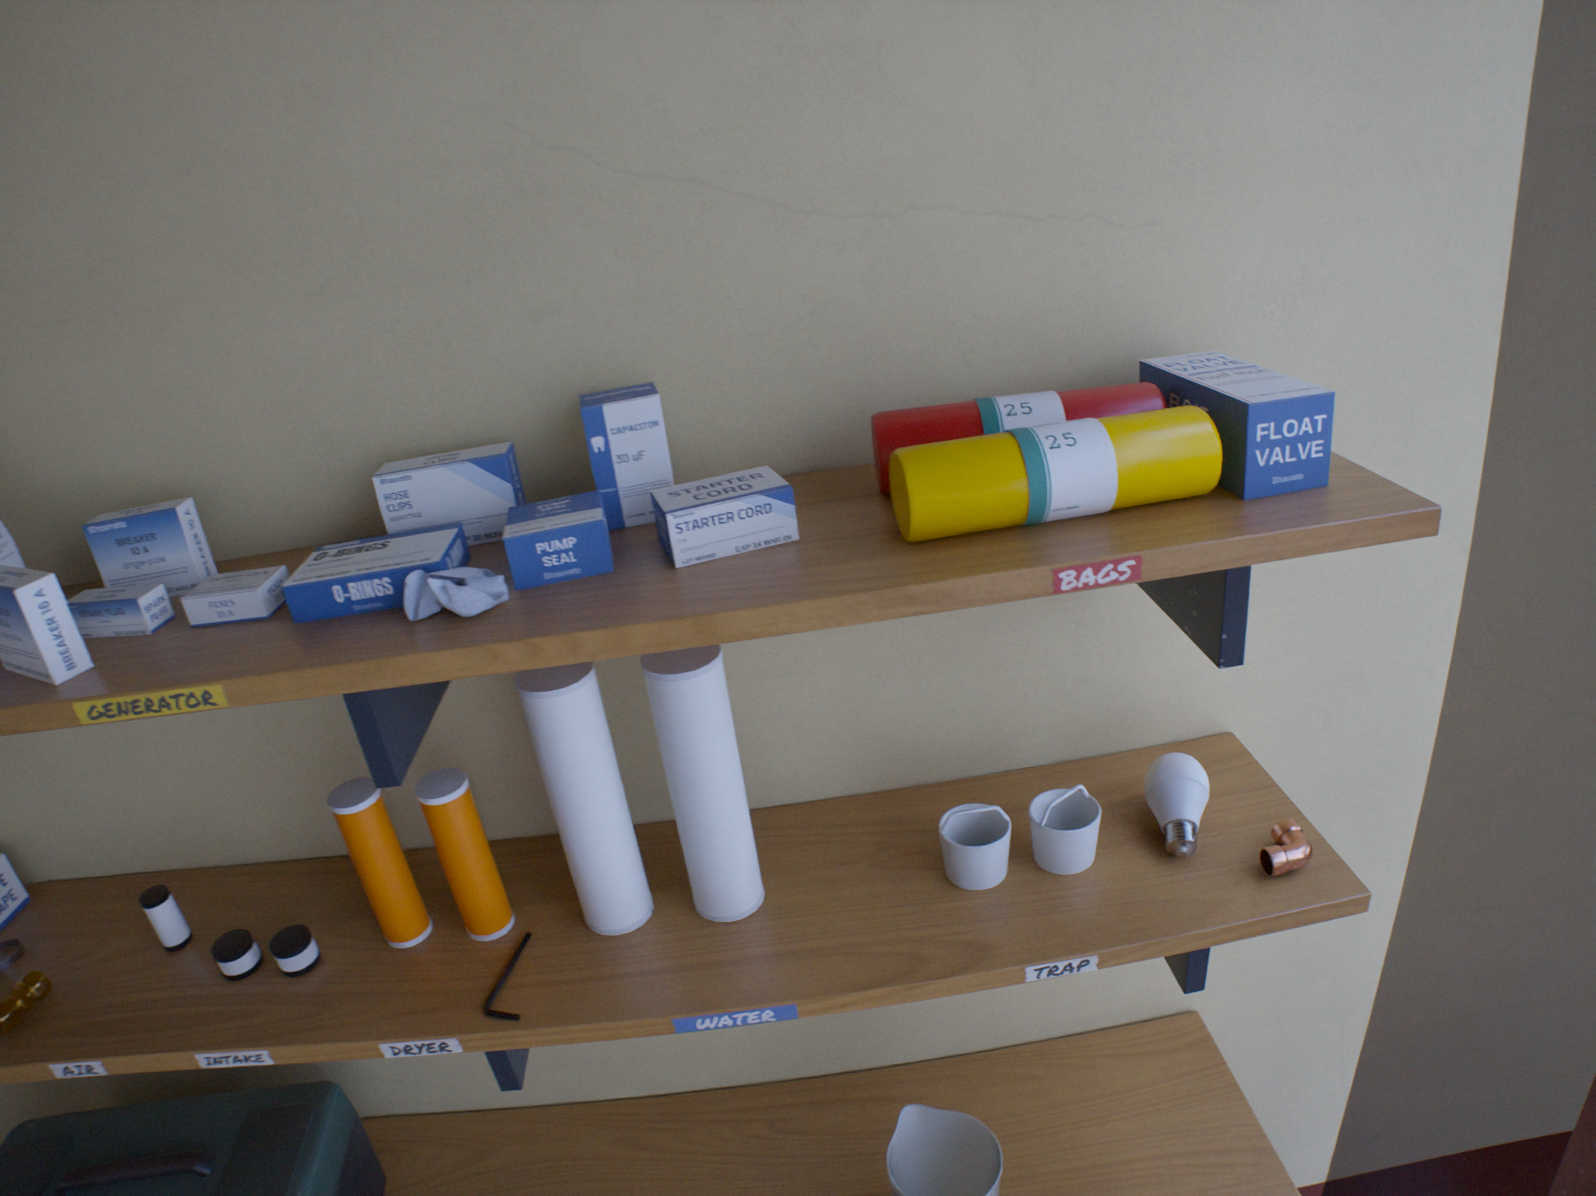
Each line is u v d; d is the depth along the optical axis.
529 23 0.679
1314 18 0.711
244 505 0.805
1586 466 0.883
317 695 0.593
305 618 0.656
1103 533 0.628
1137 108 0.732
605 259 0.752
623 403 0.718
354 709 0.643
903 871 0.845
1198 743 0.956
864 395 0.809
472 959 0.797
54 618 0.602
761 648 0.893
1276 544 0.599
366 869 0.779
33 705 0.583
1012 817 0.894
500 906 0.816
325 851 0.951
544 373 0.783
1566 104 0.747
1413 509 0.599
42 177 0.686
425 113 0.698
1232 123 0.740
